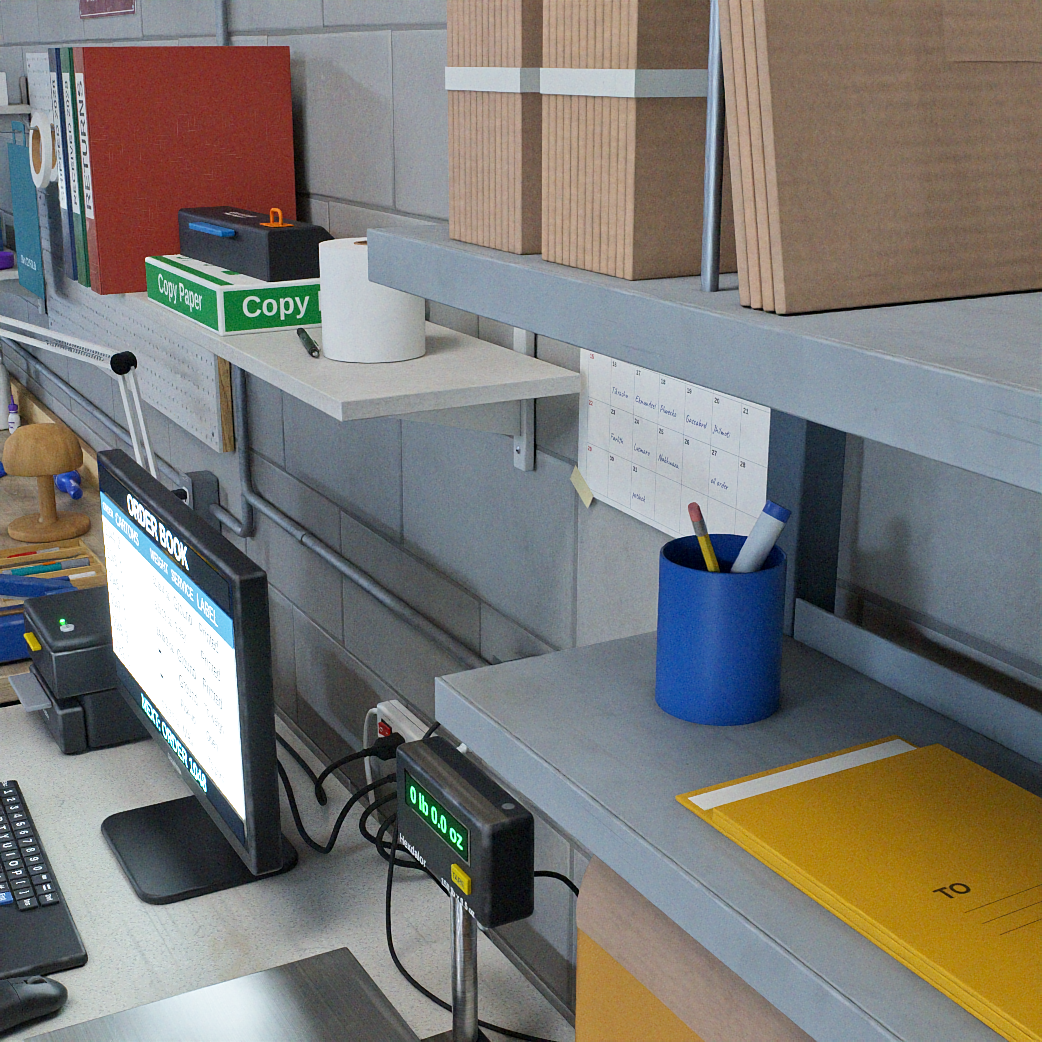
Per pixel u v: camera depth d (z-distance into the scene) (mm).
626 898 948
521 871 1248
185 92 1814
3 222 3837
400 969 1530
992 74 639
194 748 1642
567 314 707
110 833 1785
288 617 2266
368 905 1657
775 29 584
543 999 1491
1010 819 793
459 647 1698
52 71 1887
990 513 974
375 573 1930
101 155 1784
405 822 1369
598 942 972
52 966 1524
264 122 1873
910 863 751
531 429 1491
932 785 831
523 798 1642
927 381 505
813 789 827
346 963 1456
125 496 1756
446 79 820
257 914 1639
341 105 1808
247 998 1401
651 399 1299
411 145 1655
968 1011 652
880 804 810
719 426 1217
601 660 1035
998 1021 636
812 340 554
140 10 2498
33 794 1905
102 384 3121
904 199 621
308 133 1914
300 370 1388
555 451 1470
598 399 1376
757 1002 837
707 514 1250
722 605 910
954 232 635
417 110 1629
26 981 1464
